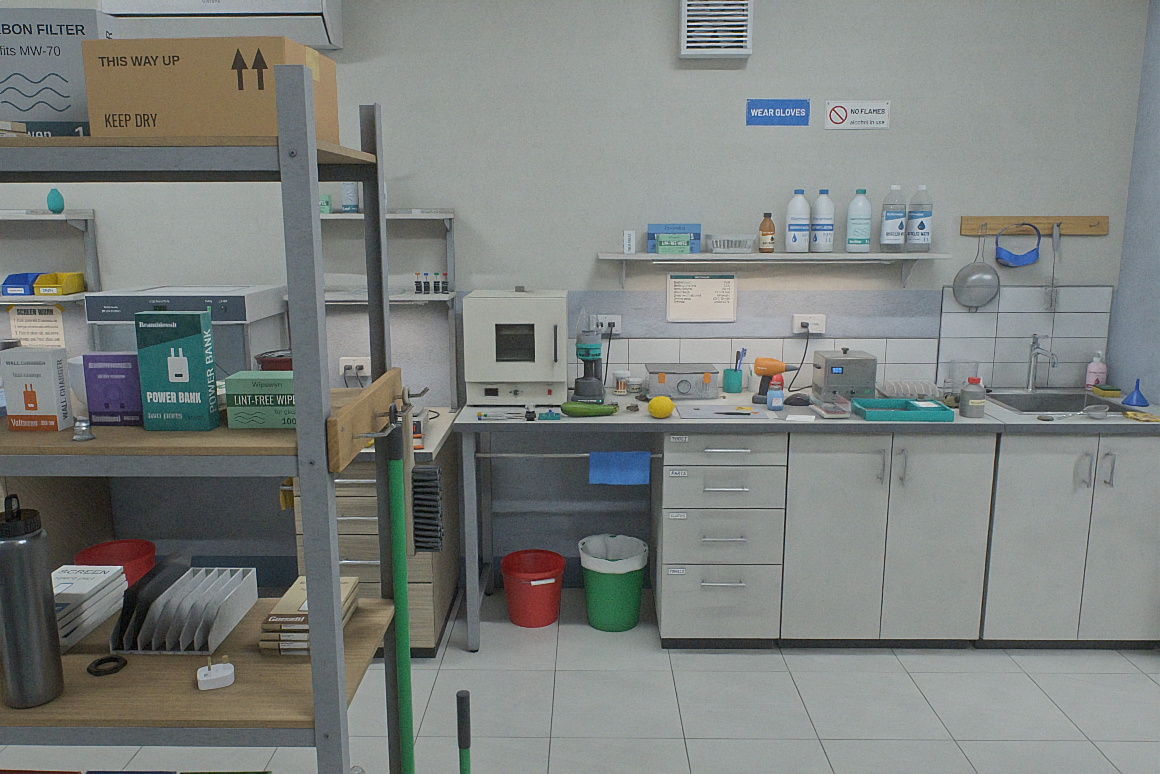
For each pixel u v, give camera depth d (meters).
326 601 1.166
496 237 3.497
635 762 2.569
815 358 3.393
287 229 1.077
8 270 3.550
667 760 2.578
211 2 3.161
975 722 2.768
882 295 3.517
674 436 3.029
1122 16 3.312
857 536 3.086
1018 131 3.393
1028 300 3.503
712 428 2.992
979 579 3.108
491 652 3.216
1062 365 3.549
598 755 2.603
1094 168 3.415
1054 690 2.952
